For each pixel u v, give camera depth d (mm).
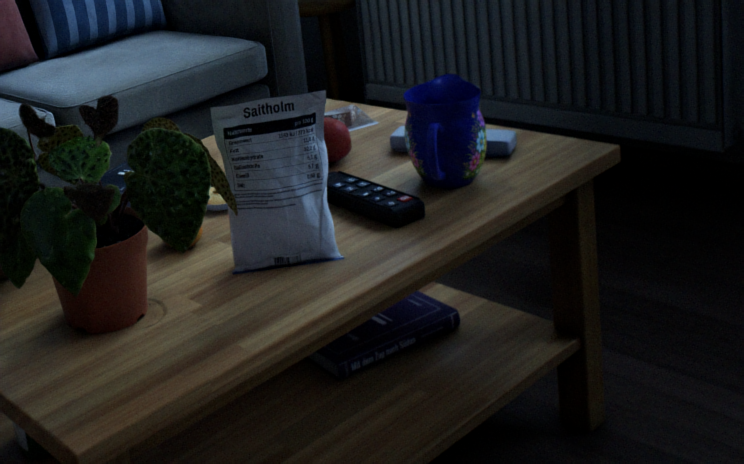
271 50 2308
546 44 2116
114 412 834
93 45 2495
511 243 1908
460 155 1165
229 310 980
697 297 1606
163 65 2148
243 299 998
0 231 964
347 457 1122
